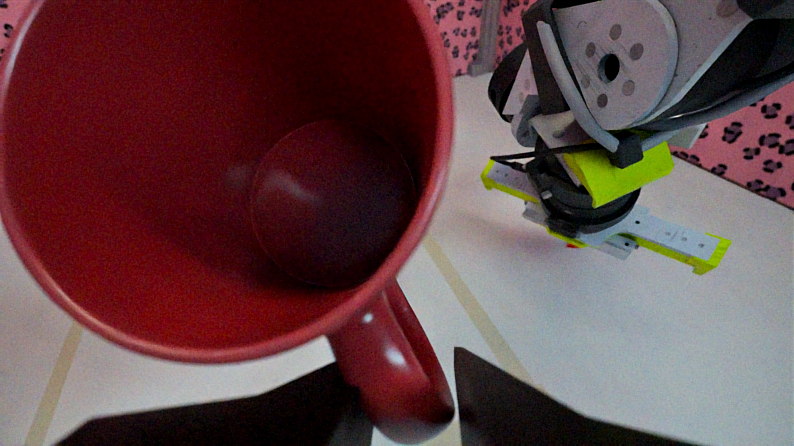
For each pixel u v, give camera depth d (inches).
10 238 2.20
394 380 2.46
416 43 2.34
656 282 13.67
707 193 17.16
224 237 4.81
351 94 4.80
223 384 12.53
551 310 13.27
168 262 3.36
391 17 2.52
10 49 2.29
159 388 12.70
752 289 12.97
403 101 3.65
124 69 3.02
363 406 2.52
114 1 2.62
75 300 2.19
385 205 5.75
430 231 17.39
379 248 5.71
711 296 12.94
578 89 6.28
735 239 14.82
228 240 4.87
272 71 4.25
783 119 15.03
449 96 2.05
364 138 5.85
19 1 20.66
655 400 10.55
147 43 3.04
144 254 3.14
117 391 12.80
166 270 3.24
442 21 29.76
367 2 2.65
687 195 17.22
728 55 5.05
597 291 13.67
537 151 8.01
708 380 10.80
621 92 5.75
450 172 21.17
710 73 5.14
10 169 2.31
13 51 2.30
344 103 5.21
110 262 2.72
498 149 22.54
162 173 3.80
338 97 5.03
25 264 2.19
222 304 3.27
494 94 9.98
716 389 10.59
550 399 2.29
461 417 2.94
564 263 14.90
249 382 12.48
